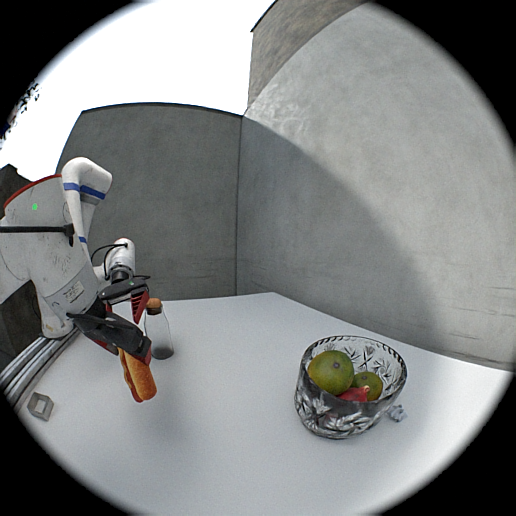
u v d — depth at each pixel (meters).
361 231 0.674
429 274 0.374
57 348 0.190
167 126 1.598
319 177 0.889
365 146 0.566
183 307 0.840
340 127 0.666
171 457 0.098
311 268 0.999
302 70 0.760
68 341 0.258
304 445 0.142
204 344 0.499
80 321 0.104
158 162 1.641
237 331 0.613
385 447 0.075
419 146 0.317
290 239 1.188
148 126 1.466
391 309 0.523
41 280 0.056
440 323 0.301
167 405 0.218
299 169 1.046
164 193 1.736
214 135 1.933
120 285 0.283
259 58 1.415
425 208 0.372
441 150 0.229
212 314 0.776
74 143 0.905
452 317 0.256
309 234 1.009
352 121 0.583
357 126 0.567
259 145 1.575
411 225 0.442
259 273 1.638
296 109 0.964
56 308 0.073
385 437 0.097
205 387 0.300
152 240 1.722
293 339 0.546
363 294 0.665
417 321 0.400
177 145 1.719
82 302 0.100
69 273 0.086
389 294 0.540
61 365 0.159
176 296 1.893
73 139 0.869
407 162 0.397
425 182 0.347
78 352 0.252
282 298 1.078
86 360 0.242
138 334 0.154
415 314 0.414
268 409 0.242
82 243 0.265
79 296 0.097
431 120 0.203
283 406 0.249
